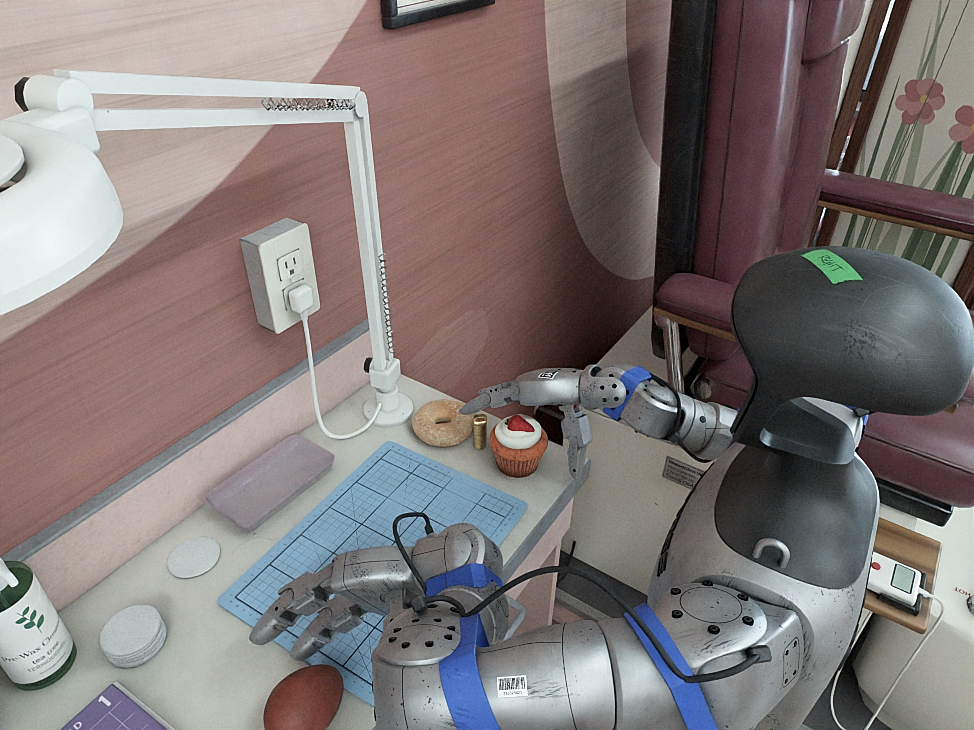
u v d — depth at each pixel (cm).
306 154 82.2
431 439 93.5
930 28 150.9
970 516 133.3
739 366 127.1
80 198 33.1
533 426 88.5
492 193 120.1
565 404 84.3
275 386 89.2
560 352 172.8
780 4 94.2
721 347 123.9
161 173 67.7
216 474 85.5
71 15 56.5
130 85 45.3
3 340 60.8
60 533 69.9
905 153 163.6
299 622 72.4
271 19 72.0
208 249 75.3
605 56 137.8
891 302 38.5
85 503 72.9
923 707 127.1
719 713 42.1
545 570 45.6
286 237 79.4
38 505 69.0
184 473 81.1
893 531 115.0
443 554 59.3
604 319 191.9
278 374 91.2
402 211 101.1
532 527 83.5
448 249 114.7
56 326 64.3
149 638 68.5
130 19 60.4
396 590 61.6
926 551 111.7
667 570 52.6
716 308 108.3
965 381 38.9
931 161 159.7
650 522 150.7
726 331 110.4
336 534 81.8
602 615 158.9
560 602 162.8
